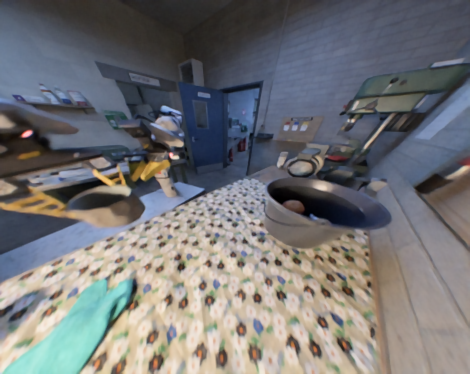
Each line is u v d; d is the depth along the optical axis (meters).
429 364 0.176
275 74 1.687
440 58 0.999
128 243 0.419
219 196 0.709
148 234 0.455
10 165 0.151
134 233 0.458
